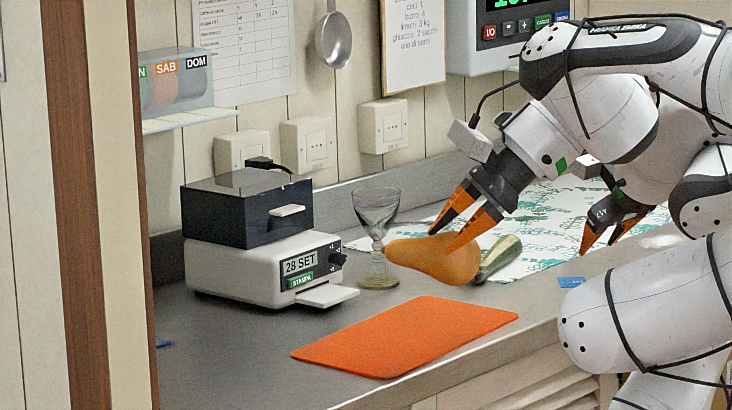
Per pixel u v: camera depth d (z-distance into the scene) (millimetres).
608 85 1829
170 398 1973
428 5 2749
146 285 1634
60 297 1648
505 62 2868
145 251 1627
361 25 2688
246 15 2492
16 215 1672
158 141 2404
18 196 1663
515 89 3019
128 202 1601
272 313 2284
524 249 2557
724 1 2937
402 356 2086
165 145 2415
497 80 2976
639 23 1743
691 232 2069
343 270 2479
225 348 2145
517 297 2325
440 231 2674
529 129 1935
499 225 2700
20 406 1741
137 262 1621
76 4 1519
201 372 2058
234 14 2474
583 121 1842
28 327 1699
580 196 2875
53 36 1548
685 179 2069
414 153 2835
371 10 2700
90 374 1618
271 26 2534
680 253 1683
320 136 2595
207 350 2139
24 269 1682
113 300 1606
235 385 2010
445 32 2793
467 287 2378
